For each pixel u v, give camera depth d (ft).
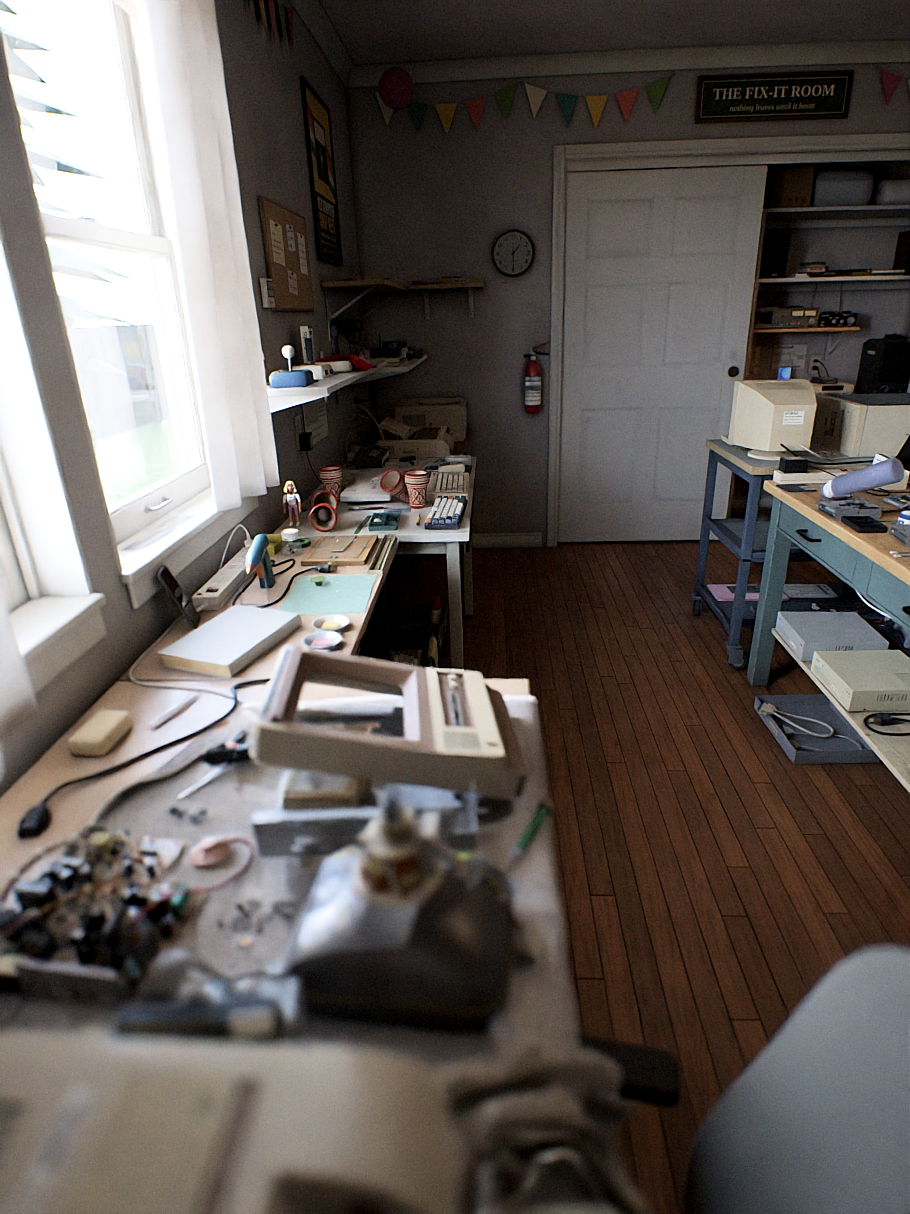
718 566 12.311
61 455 3.586
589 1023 4.506
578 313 12.047
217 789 3.019
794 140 10.722
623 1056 2.351
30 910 2.269
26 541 3.710
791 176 11.931
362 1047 1.921
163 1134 1.005
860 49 10.177
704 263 11.623
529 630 10.133
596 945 5.068
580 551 13.336
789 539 7.665
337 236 10.041
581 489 13.324
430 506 7.390
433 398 12.503
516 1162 1.559
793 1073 1.706
